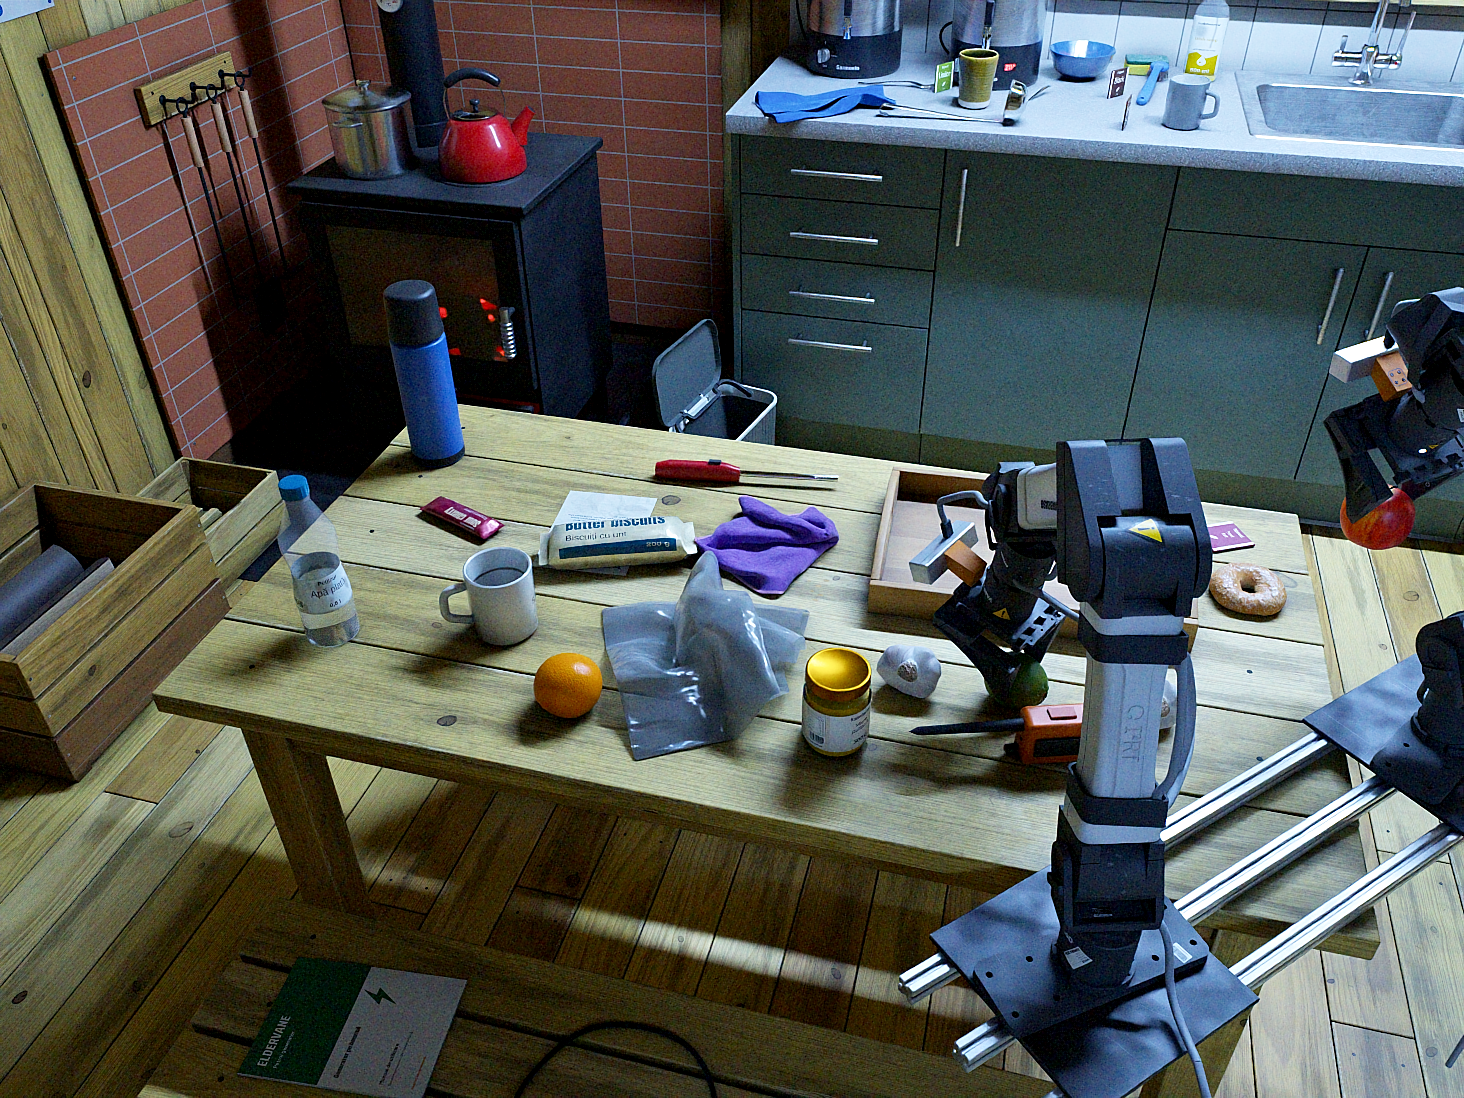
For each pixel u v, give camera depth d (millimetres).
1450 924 1956
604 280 3121
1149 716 896
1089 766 930
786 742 1273
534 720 1304
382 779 2238
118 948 1945
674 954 1925
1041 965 1009
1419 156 2295
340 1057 1303
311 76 3202
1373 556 2767
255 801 2197
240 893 2030
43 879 2058
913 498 1631
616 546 1495
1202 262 2519
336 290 2783
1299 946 1040
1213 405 2697
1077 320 2665
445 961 1403
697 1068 1294
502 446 1769
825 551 1549
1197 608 1371
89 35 2496
